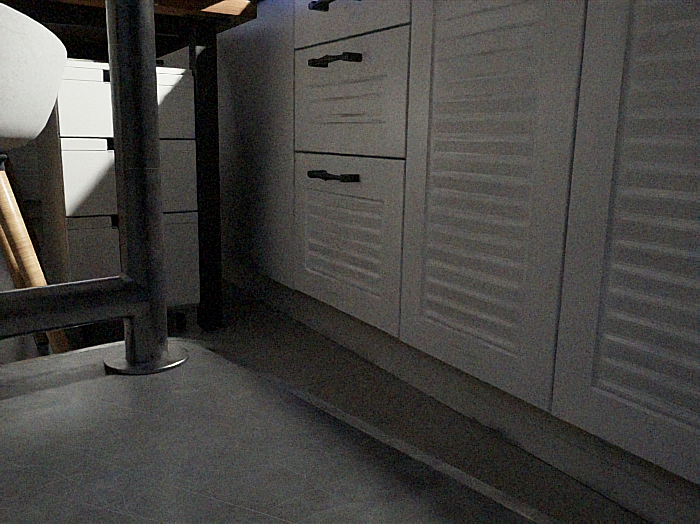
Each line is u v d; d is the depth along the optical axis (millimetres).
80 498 306
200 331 1514
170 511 296
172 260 1427
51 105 1041
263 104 1559
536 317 855
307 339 1470
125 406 408
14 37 888
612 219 744
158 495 309
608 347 763
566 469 899
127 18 428
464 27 932
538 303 850
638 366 734
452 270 999
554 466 918
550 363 841
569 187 793
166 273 1425
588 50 748
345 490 316
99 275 1349
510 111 870
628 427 747
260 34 1538
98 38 1717
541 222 833
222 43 1759
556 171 805
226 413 401
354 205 1240
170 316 1633
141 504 302
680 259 676
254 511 297
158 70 1355
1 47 878
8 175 2051
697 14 642
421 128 1034
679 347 688
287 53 1423
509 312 901
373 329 1307
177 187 1403
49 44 952
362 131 1186
